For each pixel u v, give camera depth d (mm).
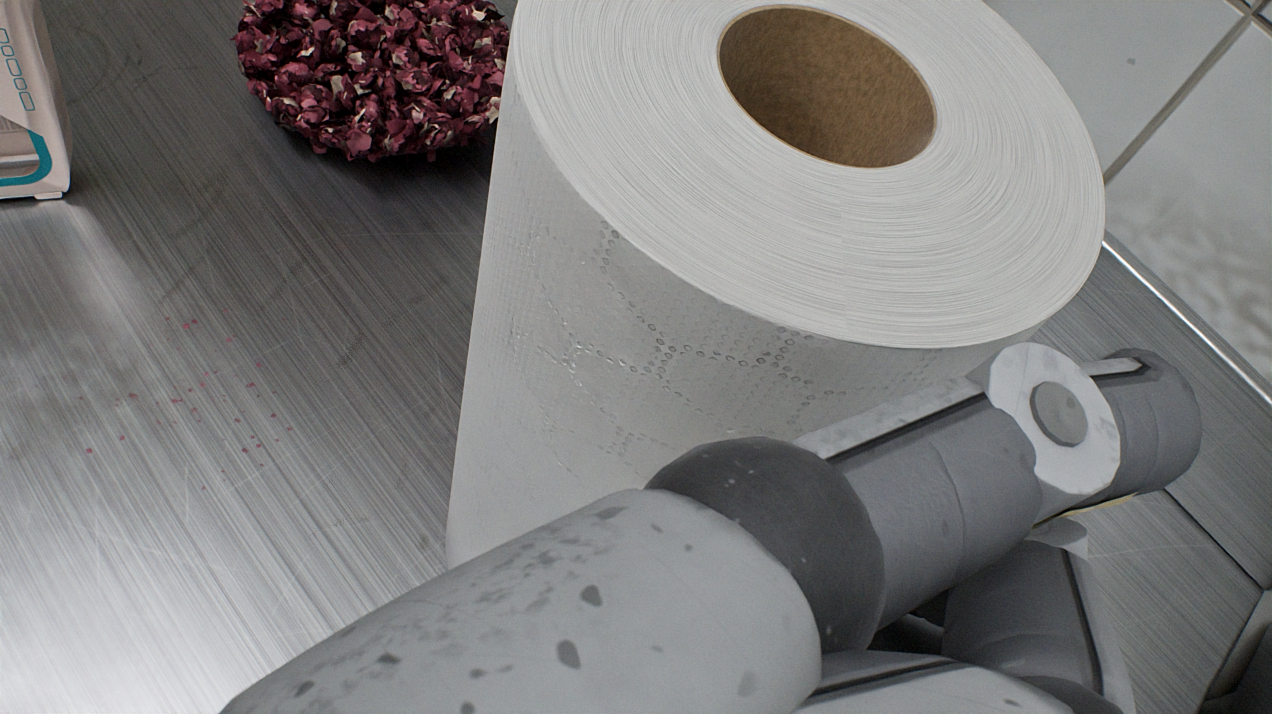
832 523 56
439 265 394
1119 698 56
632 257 126
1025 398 71
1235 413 376
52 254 350
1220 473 394
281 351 353
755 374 133
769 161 138
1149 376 80
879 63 169
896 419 66
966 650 65
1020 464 66
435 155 428
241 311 358
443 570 321
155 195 378
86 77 404
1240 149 340
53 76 324
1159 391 79
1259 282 359
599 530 51
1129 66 359
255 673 286
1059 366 74
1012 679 52
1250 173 342
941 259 136
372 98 411
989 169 151
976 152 152
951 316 130
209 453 323
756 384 135
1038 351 74
